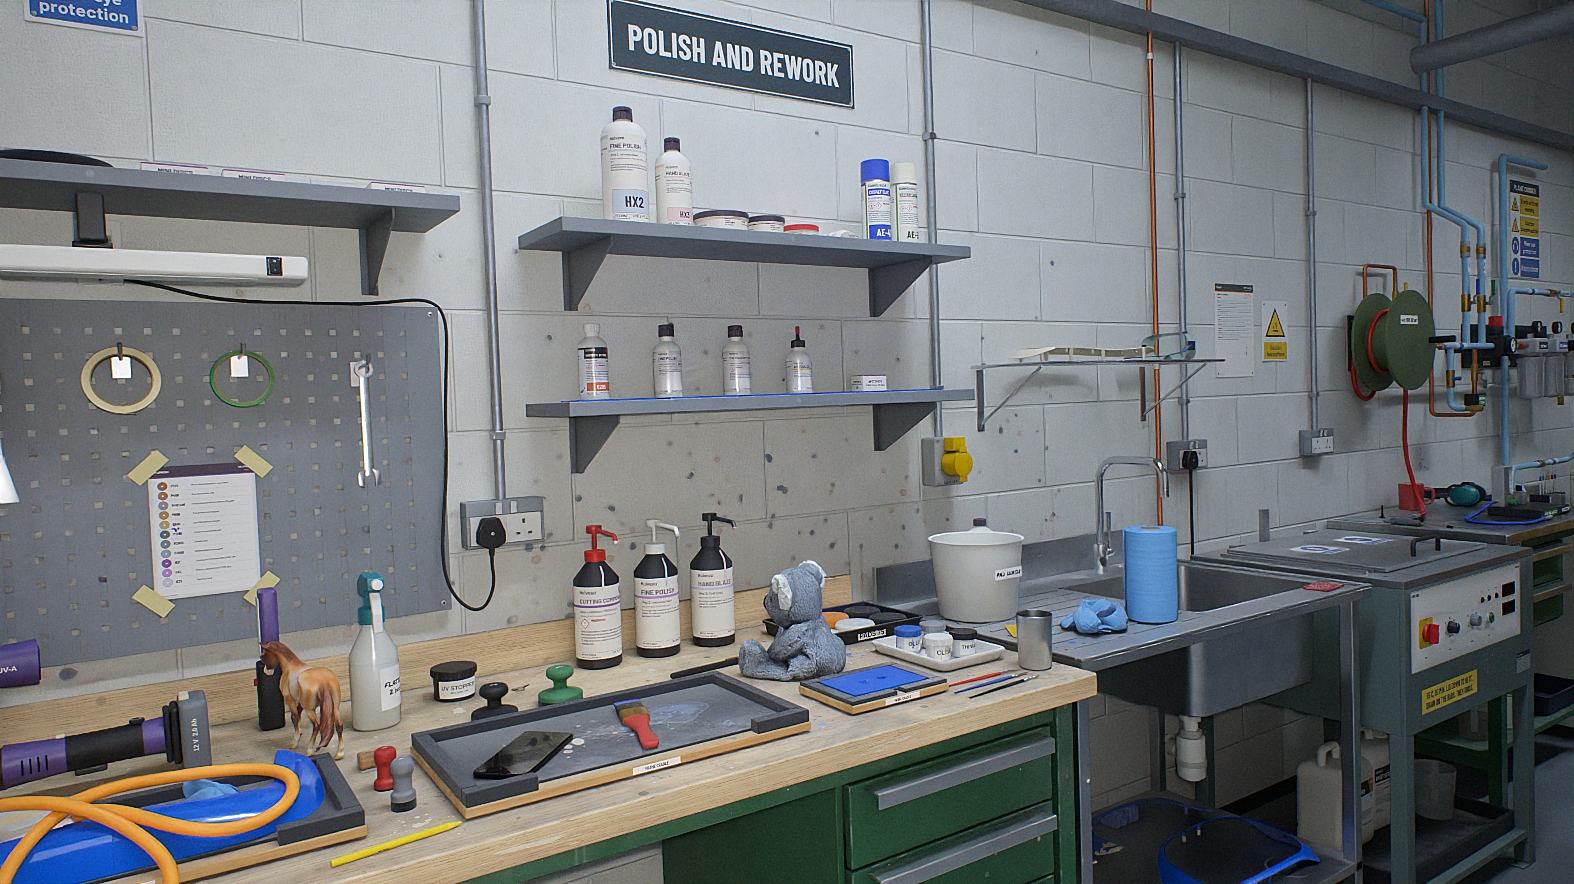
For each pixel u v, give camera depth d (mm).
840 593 2288
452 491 1833
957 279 2524
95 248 1169
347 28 1726
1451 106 3892
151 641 1560
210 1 1612
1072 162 2758
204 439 1597
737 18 2159
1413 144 3829
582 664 1860
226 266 1241
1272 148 3299
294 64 1681
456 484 1837
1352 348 3460
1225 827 2623
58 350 1491
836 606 2197
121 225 1549
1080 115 2774
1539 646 3820
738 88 2159
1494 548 2807
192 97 1600
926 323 2468
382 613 1566
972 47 2544
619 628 1884
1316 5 3439
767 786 1348
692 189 2102
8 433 1459
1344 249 3557
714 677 1664
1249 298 3229
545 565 1933
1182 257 2998
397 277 1776
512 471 1895
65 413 1497
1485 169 4174
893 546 2416
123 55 1548
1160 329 2981
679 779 1301
